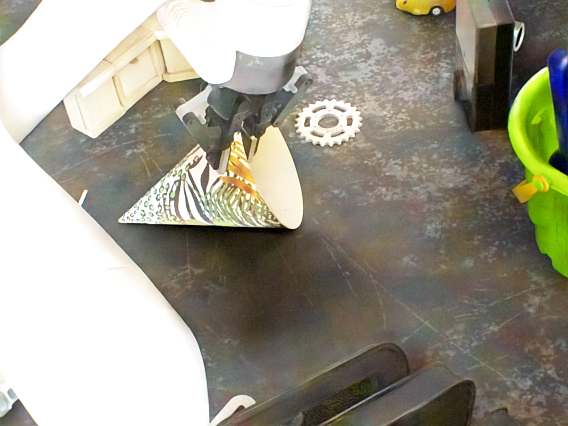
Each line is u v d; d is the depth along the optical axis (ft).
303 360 3.123
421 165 3.608
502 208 3.440
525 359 3.046
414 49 4.021
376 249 3.379
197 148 3.378
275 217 3.260
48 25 2.288
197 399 1.766
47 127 3.939
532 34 4.009
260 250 3.427
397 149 3.671
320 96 3.897
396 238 3.401
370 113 3.808
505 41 3.388
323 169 3.643
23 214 1.872
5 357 1.810
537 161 2.871
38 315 1.772
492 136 3.666
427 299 3.225
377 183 3.572
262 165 3.595
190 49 2.677
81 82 3.717
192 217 3.404
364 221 3.464
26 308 1.783
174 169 3.431
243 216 3.310
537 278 3.236
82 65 2.300
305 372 3.094
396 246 3.379
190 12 2.729
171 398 1.713
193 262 3.422
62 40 2.279
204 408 1.788
